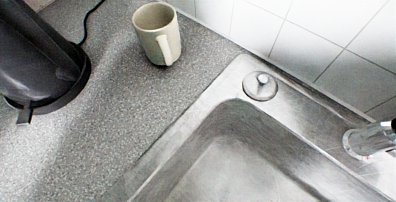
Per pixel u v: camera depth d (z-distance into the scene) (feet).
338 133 1.000
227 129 1.519
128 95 1.186
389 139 0.730
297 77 1.175
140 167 0.972
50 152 1.041
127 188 0.930
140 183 0.938
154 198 1.206
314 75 1.085
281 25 1.000
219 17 1.275
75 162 1.009
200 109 1.108
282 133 1.091
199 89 1.179
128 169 0.970
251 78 1.159
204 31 1.407
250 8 1.056
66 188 0.949
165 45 1.001
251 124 1.268
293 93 1.125
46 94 1.072
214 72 1.232
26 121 0.988
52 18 1.587
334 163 0.950
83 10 1.609
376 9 0.671
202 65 1.262
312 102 1.092
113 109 1.146
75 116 1.137
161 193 1.270
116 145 1.042
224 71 1.216
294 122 1.042
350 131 0.976
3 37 0.789
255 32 1.159
